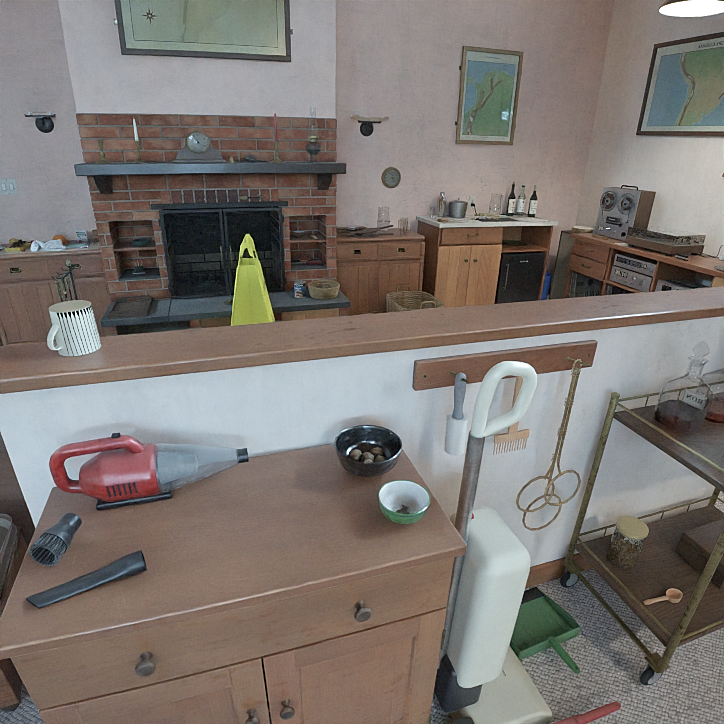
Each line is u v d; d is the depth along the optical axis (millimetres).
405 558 859
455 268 4272
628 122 4248
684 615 1229
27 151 3367
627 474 1653
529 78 4266
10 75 3155
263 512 961
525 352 1255
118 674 779
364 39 3740
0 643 680
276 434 1149
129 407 1011
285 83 3191
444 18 3849
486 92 4194
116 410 1005
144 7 2778
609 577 1523
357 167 4139
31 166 3412
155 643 775
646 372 1466
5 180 3390
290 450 1180
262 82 3147
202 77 3031
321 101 3305
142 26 2814
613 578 1520
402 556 863
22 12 3034
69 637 701
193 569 824
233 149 3256
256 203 3441
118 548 861
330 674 953
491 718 1232
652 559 1592
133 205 3208
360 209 4298
